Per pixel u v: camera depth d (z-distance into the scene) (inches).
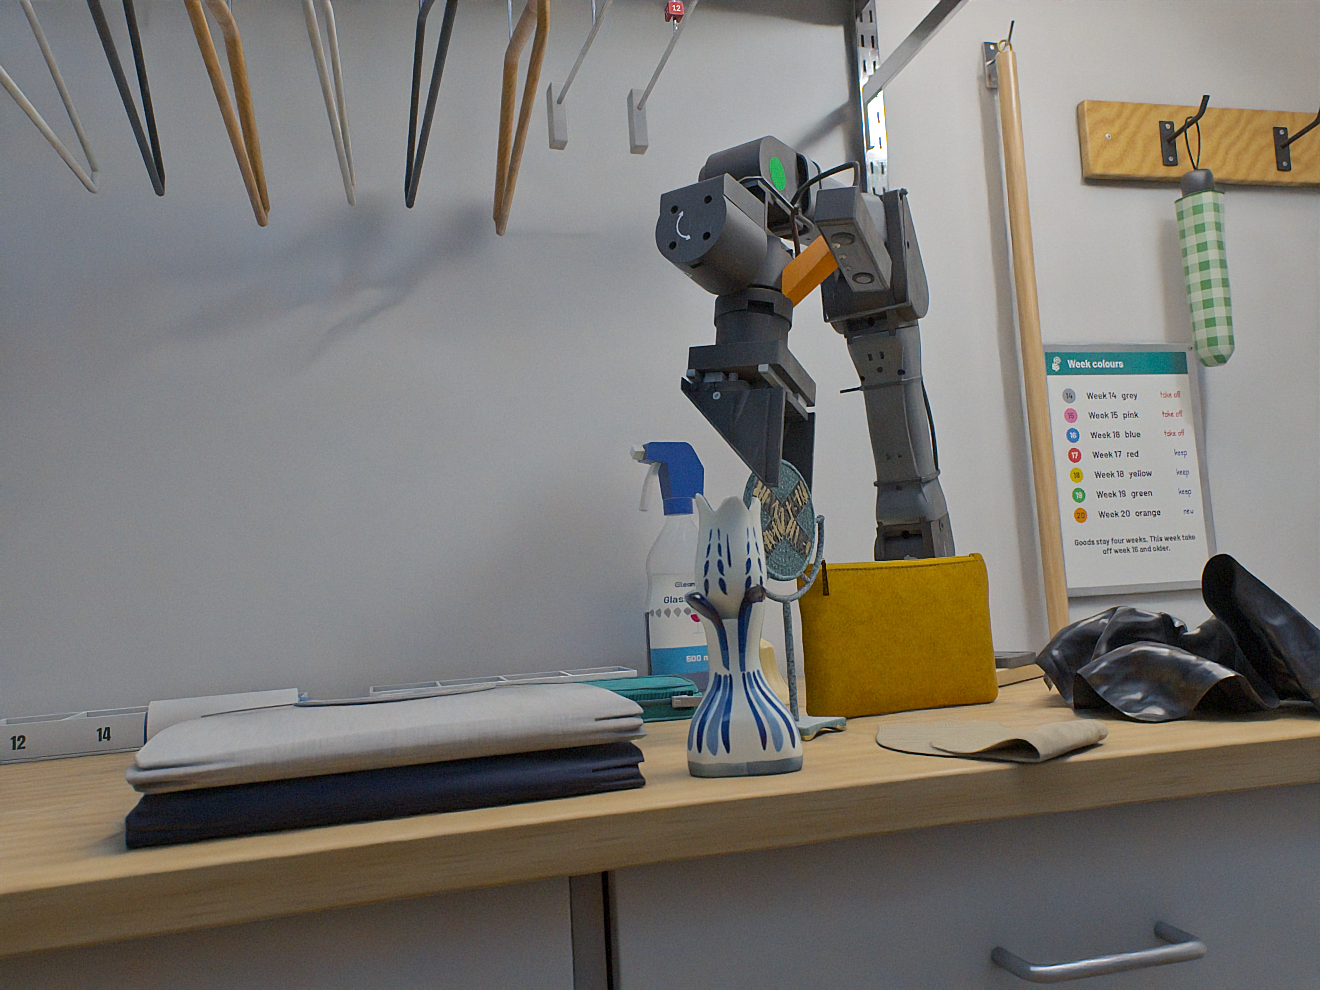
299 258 43.18
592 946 22.16
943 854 23.72
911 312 39.29
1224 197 56.11
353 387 43.18
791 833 21.53
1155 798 23.88
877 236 31.09
